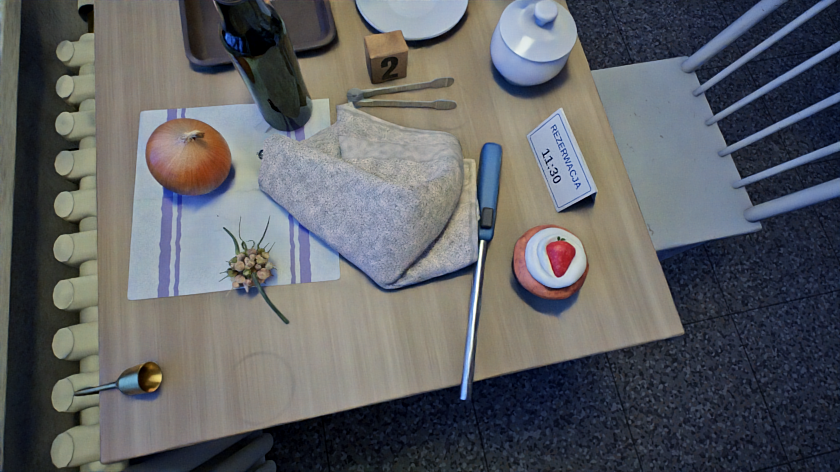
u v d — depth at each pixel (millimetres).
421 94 506
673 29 1473
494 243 460
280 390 412
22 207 517
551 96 513
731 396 1153
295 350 422
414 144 455
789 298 1233
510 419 1113
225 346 420
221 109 488
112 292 429
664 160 826
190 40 491
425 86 500
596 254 462
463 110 502
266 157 434
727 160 832
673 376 1160
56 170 537
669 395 1147
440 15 521
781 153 1360
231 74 502
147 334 420
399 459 1076
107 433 395
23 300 493
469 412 1113
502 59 466
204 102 490
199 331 423
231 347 420
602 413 1127
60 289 497
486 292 446
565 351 433
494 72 518
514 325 438
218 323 426
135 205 453
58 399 465
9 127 458
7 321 412
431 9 529
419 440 1090
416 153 439
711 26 1483
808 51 1473
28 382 480
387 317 434
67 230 585
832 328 1215
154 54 504
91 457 457
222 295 433
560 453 1096
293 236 452
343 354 423
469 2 544
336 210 416
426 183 382
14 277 487
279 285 438
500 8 544
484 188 445
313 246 450
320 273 443
